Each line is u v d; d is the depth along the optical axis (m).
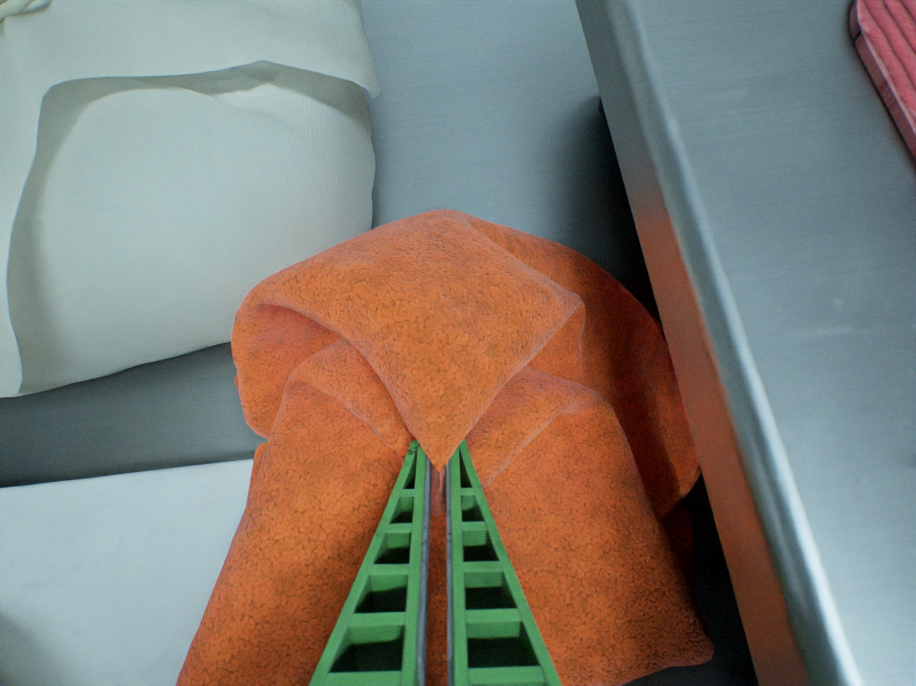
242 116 0.139
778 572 0.089
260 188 0.141
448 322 0.133
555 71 0.247
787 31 0.128
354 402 0.154
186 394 0.196
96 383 0.200
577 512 0.156
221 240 0.140
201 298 0.150
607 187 0.222
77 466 0.188
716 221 0.110
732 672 0.157
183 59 0.136
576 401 0.160
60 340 0.154
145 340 0.167
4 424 0.195
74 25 0.144
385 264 0.139
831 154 0.114
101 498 0.164
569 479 0.163
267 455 0.151
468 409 0.133
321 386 0.160
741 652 0.159
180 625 0.150
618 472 0.161
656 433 0.175
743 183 0.113
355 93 0.183
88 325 0.151
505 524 0.152
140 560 0.157
